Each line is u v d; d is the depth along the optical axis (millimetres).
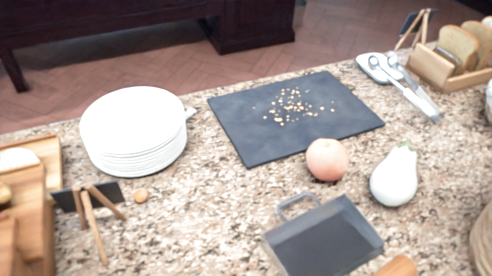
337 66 977
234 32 2758
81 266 553
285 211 630
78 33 2346
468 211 628
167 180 681
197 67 2702
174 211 630
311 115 807
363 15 3382
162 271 548
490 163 713
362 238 587
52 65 2727
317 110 821
